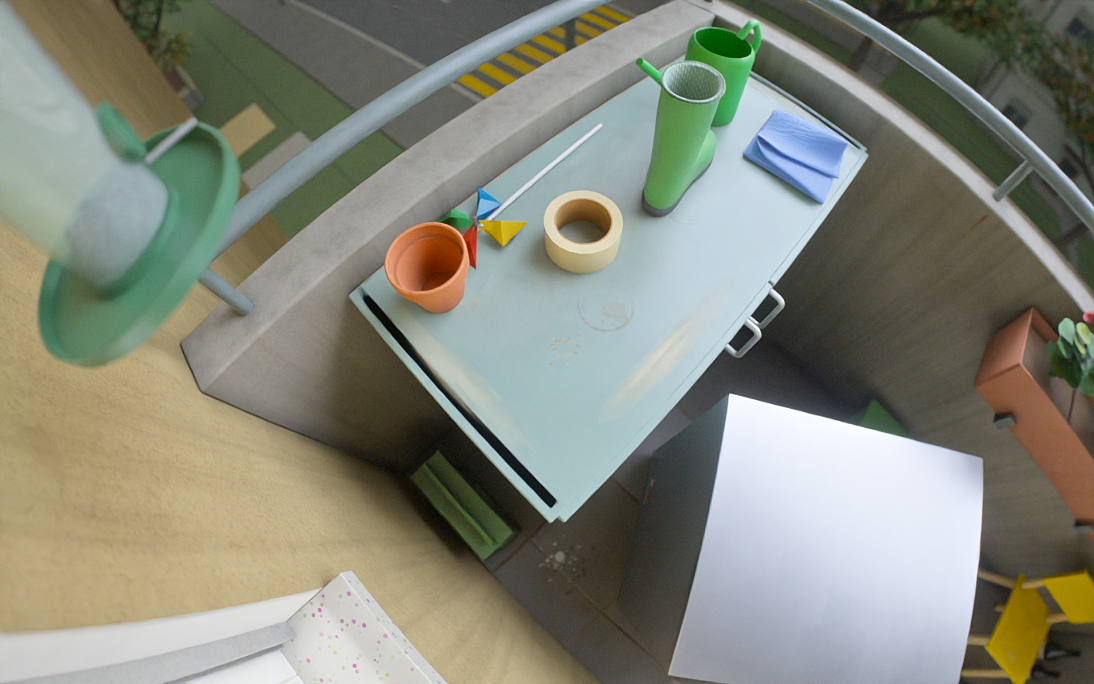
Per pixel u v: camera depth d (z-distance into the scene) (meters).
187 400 0.444
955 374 0.836
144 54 2.727
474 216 0.593
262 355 0.543
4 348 0.193
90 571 0.171
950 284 0.726
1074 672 0.618
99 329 0.158
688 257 0.595
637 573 0.976
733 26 0.747
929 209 0.674
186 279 0.159
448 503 0.971
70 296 0.168
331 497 0.651
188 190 0.187
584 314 0.568
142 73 1.889
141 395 0.355
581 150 0.678
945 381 0.876
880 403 1.133
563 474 0.495
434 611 0.624
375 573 0.565
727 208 0.625
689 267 0.589
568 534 1.218
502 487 1.277
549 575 1.176
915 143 0.616
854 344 1.090
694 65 0.453
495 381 0.540
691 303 0.568
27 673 0.111
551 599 1.150
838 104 0.696
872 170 0.732
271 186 0.433
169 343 0.490
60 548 0.159
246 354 0.517
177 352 0.498
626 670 1.059
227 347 0.509
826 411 1.306
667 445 1.086
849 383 1.203
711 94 0.469
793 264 1.100
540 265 0.598
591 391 0.530
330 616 0.404
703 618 0.567
